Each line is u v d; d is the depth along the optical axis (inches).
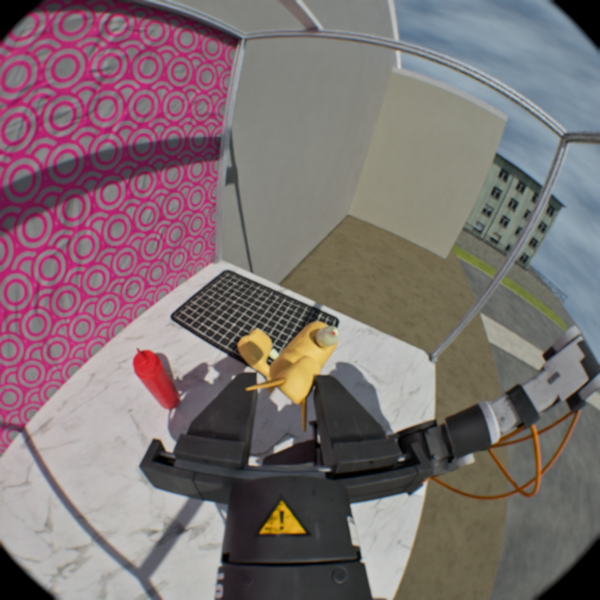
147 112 11.73
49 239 9.21
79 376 14.17
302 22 9.96
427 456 7.15
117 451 11.13
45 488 5.26
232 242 39.77
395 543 9.25
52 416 10.13
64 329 12.42
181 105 14.12
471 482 31.75
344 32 10.43
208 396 17.43
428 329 74.23
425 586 12.64
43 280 9.58
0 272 5.78
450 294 99.17
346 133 68.88
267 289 29.77
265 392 19.04
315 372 6.79
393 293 87.13
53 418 10.06
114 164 11.90
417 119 97.25
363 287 85.57
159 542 6.99
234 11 11.24
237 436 4.04
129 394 15.14
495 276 17.50
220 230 29.16
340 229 126.94
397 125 105.09
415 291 92.56
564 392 4.39
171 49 9.09
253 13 12.99
